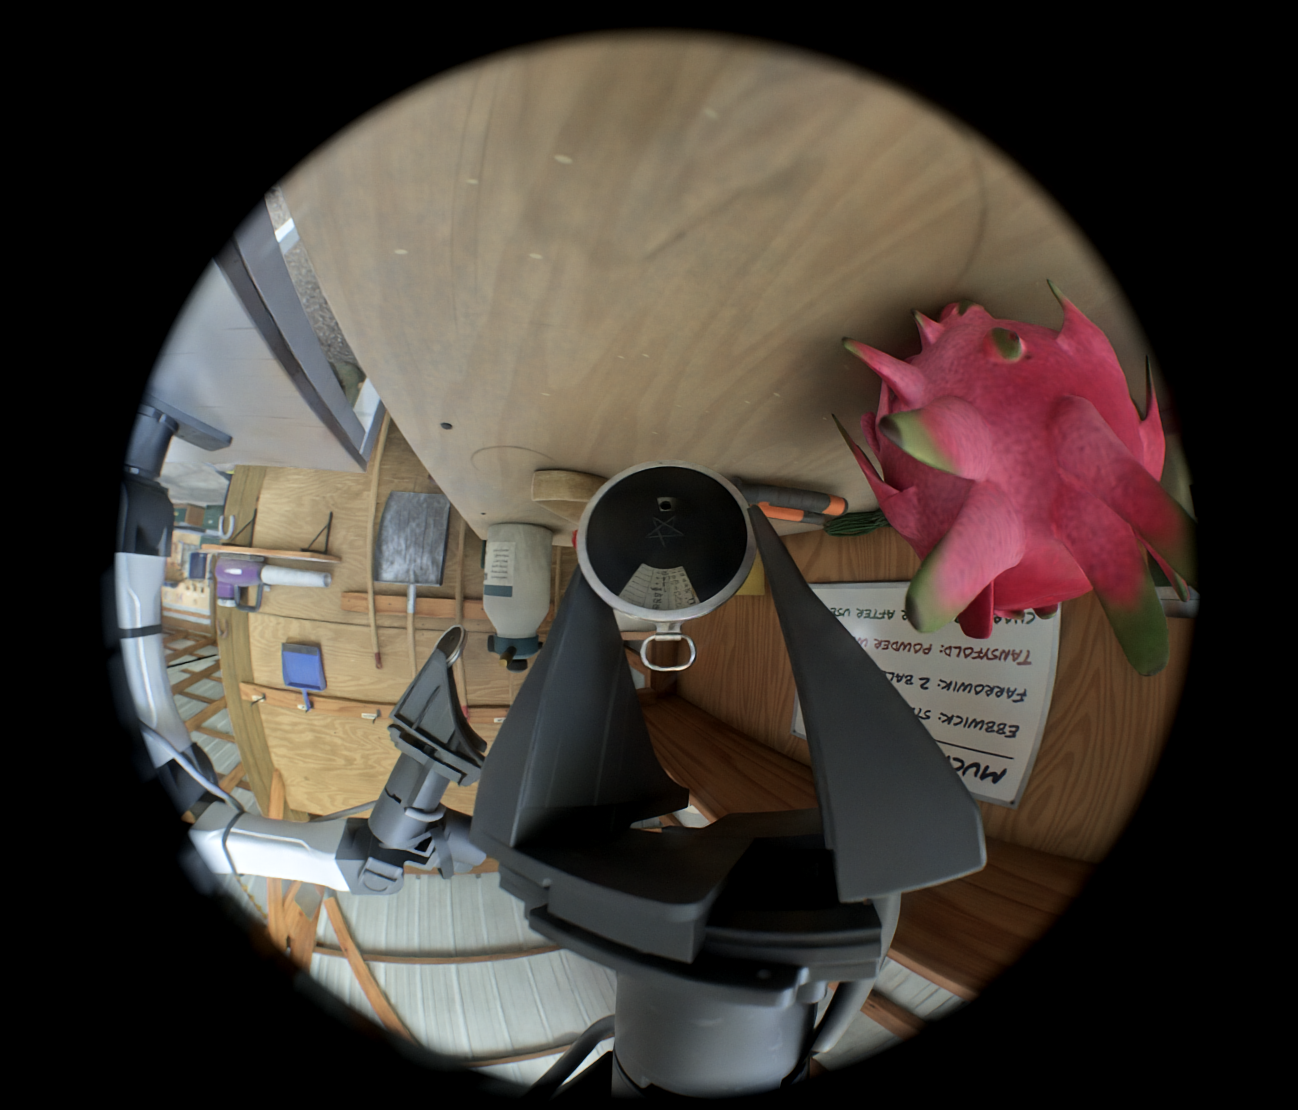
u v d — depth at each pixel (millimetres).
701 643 700
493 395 122
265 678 562
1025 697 134
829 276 53
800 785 335
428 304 58
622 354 102
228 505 464
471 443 170
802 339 84
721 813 296
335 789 662
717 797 332
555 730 59
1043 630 131
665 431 169
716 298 71
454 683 249
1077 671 88
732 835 61
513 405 133
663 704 702
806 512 271
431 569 1062
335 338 501
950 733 204
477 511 359
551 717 59
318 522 812
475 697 1168
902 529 68
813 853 62
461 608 1117
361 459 248
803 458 191
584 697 71
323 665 779
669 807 92
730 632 609
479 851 166
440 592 1136
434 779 169
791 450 181
